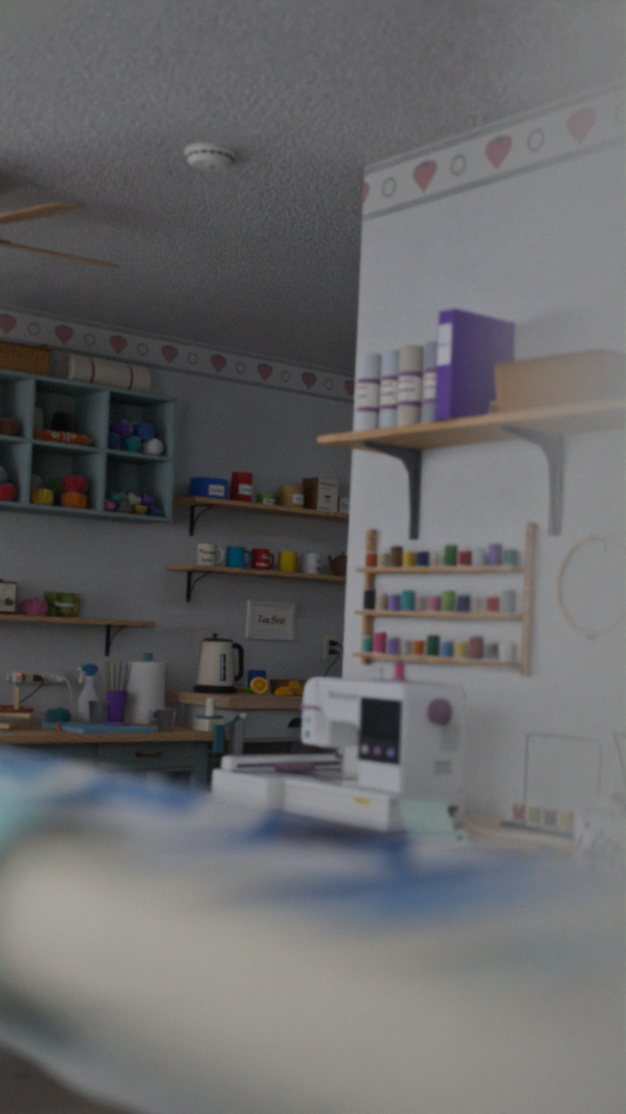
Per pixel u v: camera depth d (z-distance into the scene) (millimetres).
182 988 366
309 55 3000
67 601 5563
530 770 3123
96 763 5153
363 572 3539
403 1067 301
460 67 3028
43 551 5606
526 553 3145
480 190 3364
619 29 125
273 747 6312
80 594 5708
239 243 4490
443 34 2866
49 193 4053
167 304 5388
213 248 4563
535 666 3132
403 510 3501
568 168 3151
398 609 3436
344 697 3032
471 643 3214
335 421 6554
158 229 4372
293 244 4473
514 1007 296
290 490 6207
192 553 6050
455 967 316
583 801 122
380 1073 306
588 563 124
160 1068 1294
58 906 424
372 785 2922
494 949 668
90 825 484
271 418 6321
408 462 3447
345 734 3104
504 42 2891
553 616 3101
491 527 3264
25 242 4592
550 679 3095
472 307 3359
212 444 6120
